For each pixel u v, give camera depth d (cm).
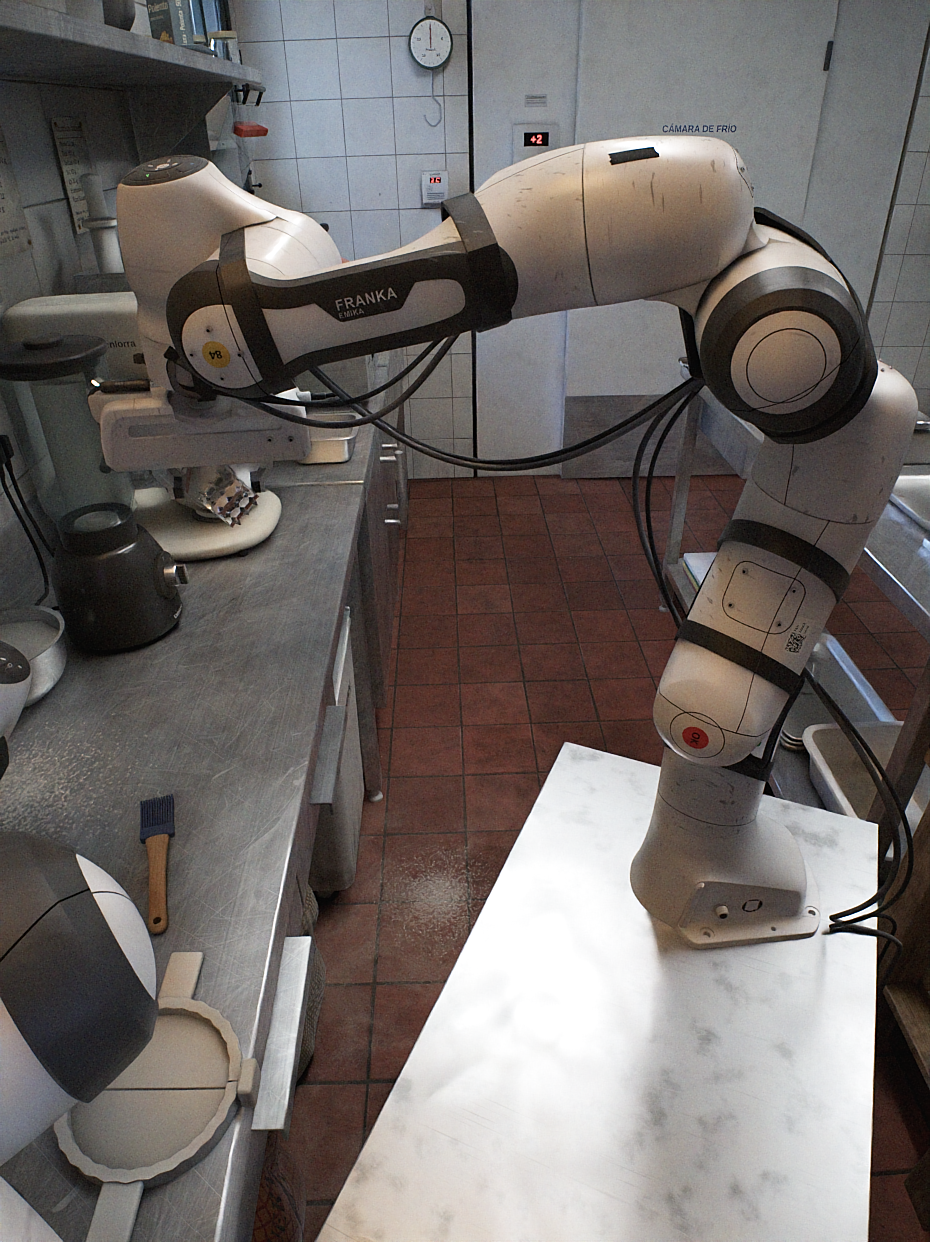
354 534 143.7
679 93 293.3
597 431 368.9
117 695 103.7
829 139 308.9
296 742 95.2
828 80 297.2
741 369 49.7
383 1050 150.3
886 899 132.9
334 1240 63.8
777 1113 71.5
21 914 26.2
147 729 97.8
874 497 58.6
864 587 292.2
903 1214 123.4
